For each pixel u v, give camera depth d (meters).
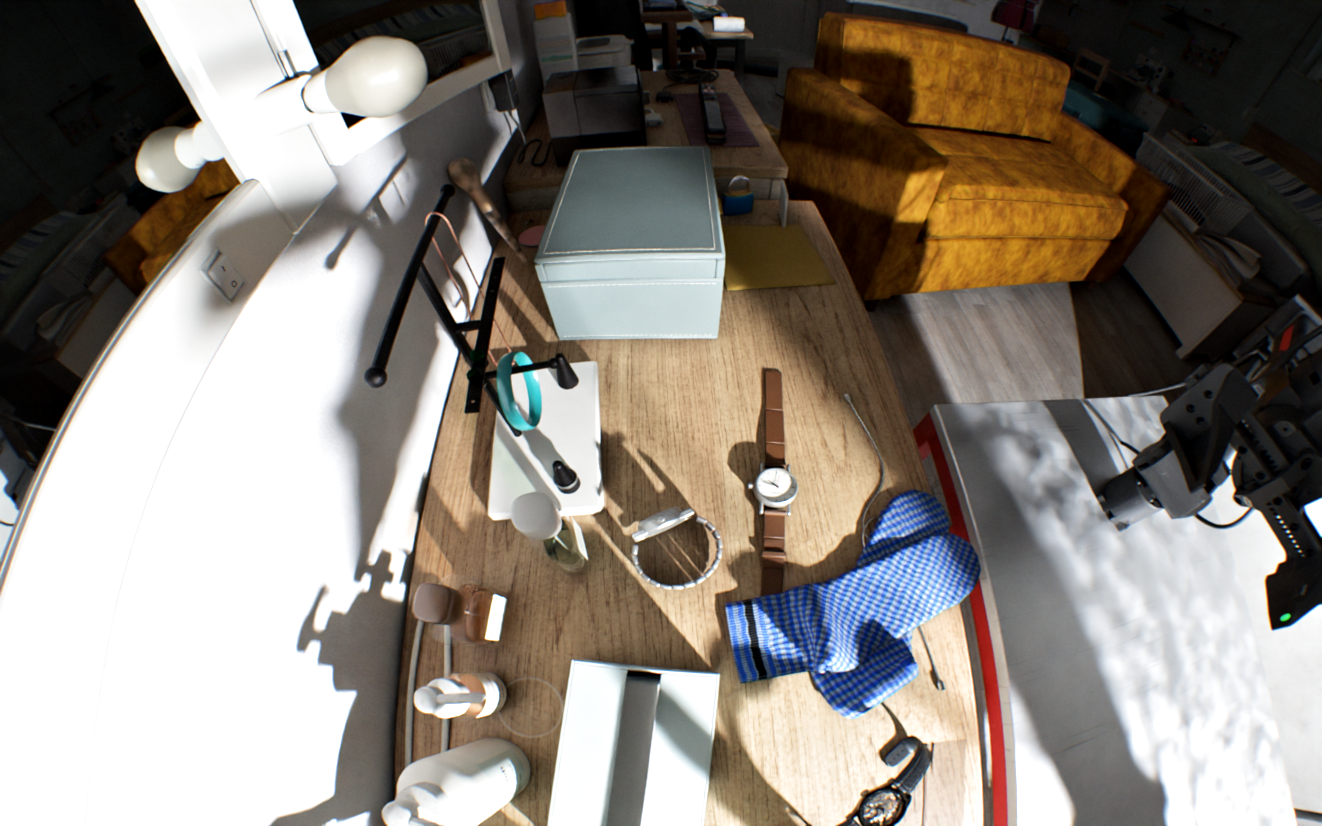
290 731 0.191
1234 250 0.987
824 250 0.578
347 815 0.204
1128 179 1.156
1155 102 2.024
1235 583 0.284
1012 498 0.391
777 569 0.355
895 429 0.423
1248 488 0.139
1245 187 0.993
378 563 0.328
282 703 0.193
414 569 0.369
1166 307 1.376
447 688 0.246
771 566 0.357
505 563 0.371
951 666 0.296
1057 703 0.273
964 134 1.308
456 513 0.398
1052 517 0.374
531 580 0.362
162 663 0.125
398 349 0.384
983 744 0.752
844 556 0.359
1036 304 1.525
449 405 0.466
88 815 0.059
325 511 0.274
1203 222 1.094
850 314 0.510
